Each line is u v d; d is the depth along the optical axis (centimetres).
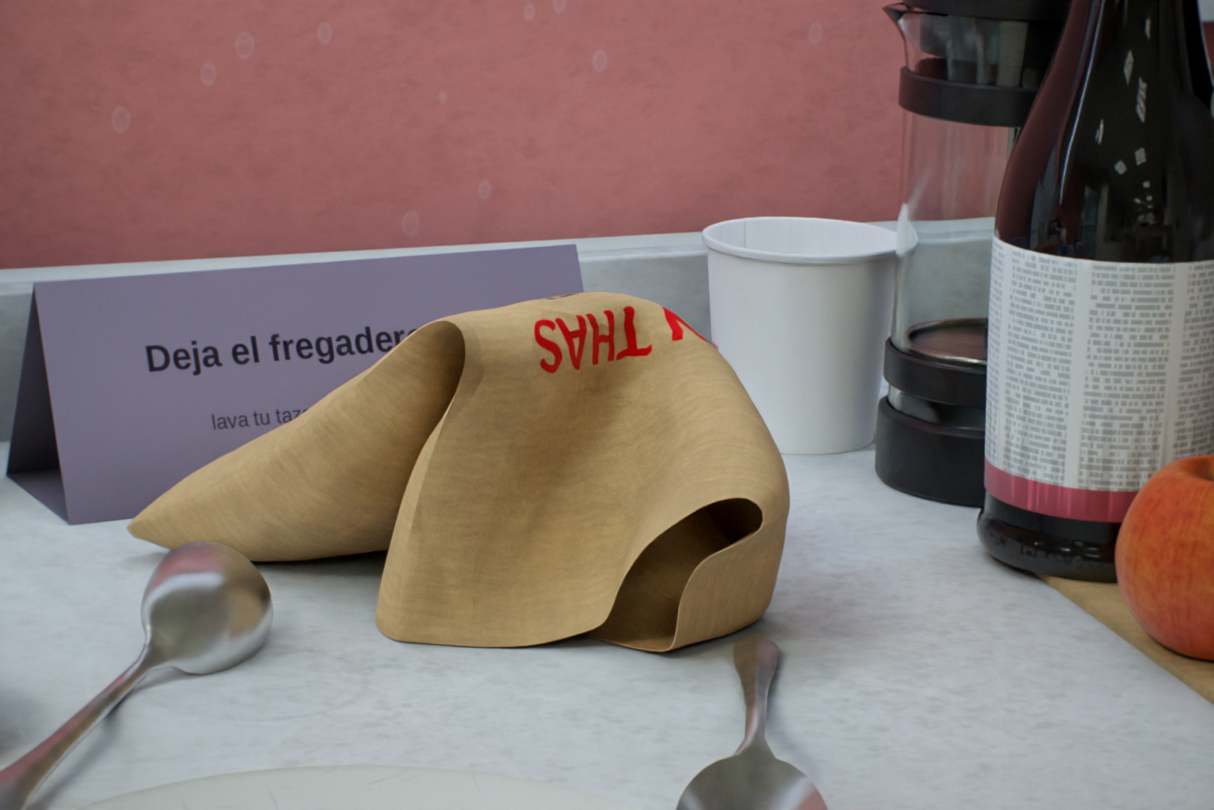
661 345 100.4
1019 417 103.7
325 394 112.5
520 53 123.0
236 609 93.8
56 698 90.7
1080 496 103.0
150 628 92.4
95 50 116.1
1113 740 90.0
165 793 78.3
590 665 94.9
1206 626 94.5
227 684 92.2
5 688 91.4
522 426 96.3
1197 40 101.9
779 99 128.1
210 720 89.3
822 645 97.4
